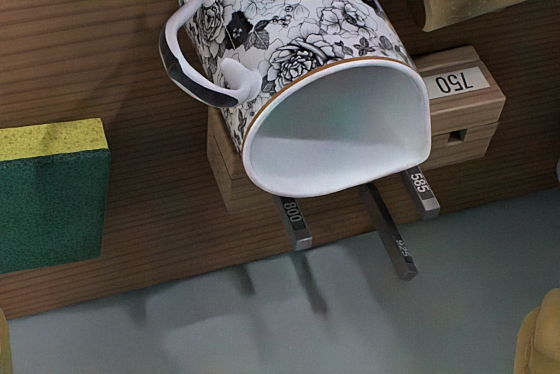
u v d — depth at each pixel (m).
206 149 0.501
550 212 0.663
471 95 0.482
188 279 0.607
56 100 0.439
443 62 0.495
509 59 0.528
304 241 0.445
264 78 0.358
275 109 0.431
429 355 0.588
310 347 0.585
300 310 0.600
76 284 0.555
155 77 0.449
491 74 0.533
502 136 0.584
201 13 0.395
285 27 0.362
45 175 0.439
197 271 0.587
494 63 0.526
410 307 0.608
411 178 0.471
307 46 0.355
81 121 0.453
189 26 0.409
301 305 0.602
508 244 0.644
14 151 0.434
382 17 0.380
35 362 0.565
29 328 0.578
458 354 0.590
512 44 0.518
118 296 0.596
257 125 0.358
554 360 0.161
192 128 0.485
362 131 0.418
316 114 0.430
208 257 0.579
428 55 0.497
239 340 0.584
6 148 0.434
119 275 0.563
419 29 0.484
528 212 0.661
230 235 0.569
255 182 0.385
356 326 0.597
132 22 0.419
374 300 0.609
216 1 0.387
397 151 0.413
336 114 0.427
